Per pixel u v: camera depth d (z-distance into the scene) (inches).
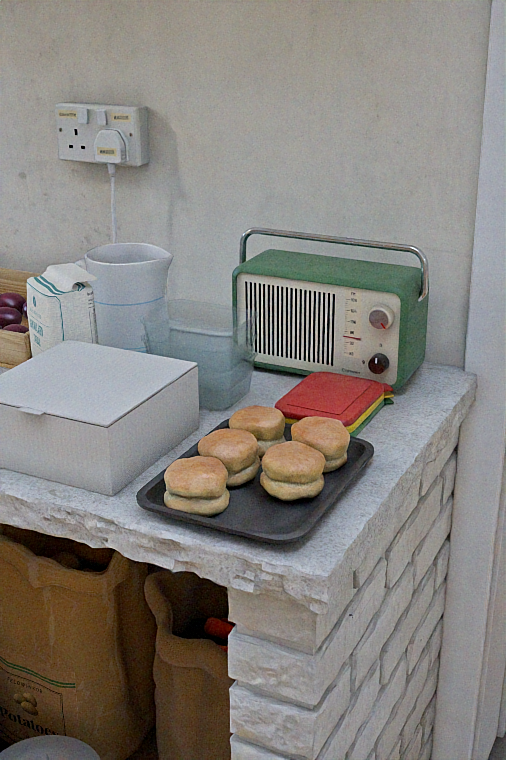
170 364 46.09
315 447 42.15
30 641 63.11
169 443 45.09
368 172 52.93
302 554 37.35
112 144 56.77
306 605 36.94
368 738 48.74
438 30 48.67
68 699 62.21
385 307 48.91
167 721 60.82
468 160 50.30
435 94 49.86
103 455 40.79
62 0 57.55
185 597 62.74
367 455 43.20
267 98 54.01
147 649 66.68
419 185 51.92
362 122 52.09
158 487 41.09
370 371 50.90
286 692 40.52
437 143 50.71
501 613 62.07
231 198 57.20
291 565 36.73
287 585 36.98
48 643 61.75
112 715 63.75
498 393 53.38
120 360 46.60
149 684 67.61
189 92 55.99
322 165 53.96
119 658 63.23
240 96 54.68
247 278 52.21
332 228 55.02
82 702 62.52
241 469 41.51
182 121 56.85
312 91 52.72
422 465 46.17
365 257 54.75
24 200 64.03
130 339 53.74
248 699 41.56
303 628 38.84
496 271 51.05
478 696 61.55
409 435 46.65
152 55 56.21
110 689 62.87
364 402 47.47
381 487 42.03
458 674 61.11
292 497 40.16
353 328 50.44
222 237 58.38
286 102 53.60
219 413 49.11
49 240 64.26
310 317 51.62
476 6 47.47
